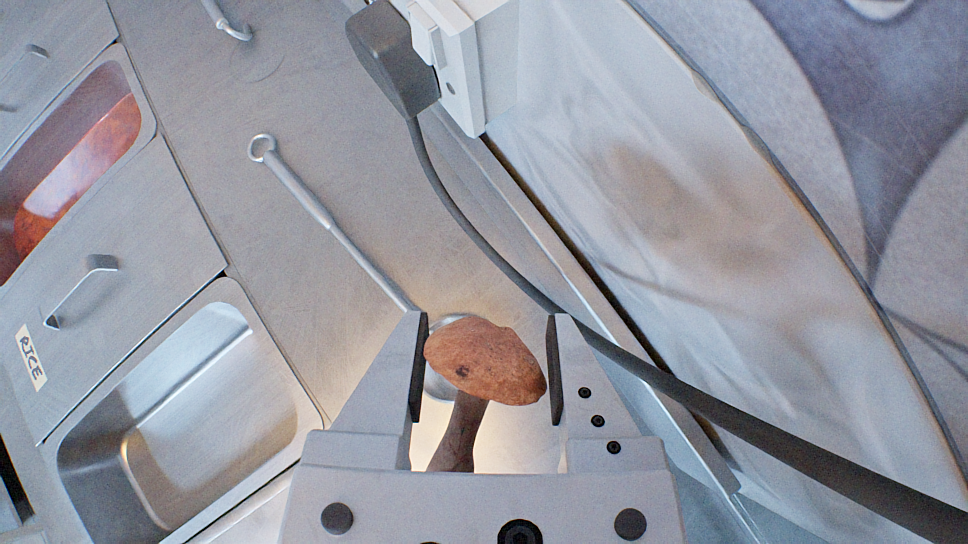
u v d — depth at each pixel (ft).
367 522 0.275
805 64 0.258
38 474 1.289
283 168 1.361
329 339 1.329
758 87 0.310
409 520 0.277
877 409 0.392
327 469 0.299
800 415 0.559
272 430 1.605
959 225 0.215
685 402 0.481
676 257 0.628
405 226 1.368
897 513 0.210
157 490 1.580
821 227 0.339
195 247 1.365
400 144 1.405
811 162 0.308
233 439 1.603
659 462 0.361
